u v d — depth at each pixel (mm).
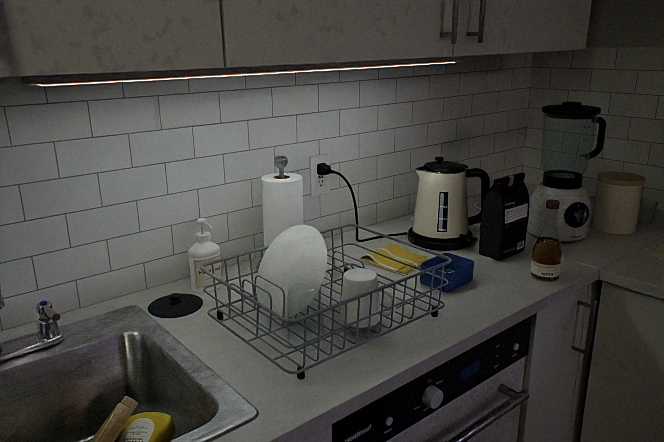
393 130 1750
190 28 925
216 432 846
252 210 1484
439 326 1152
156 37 894
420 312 1211
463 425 1236
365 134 1679
